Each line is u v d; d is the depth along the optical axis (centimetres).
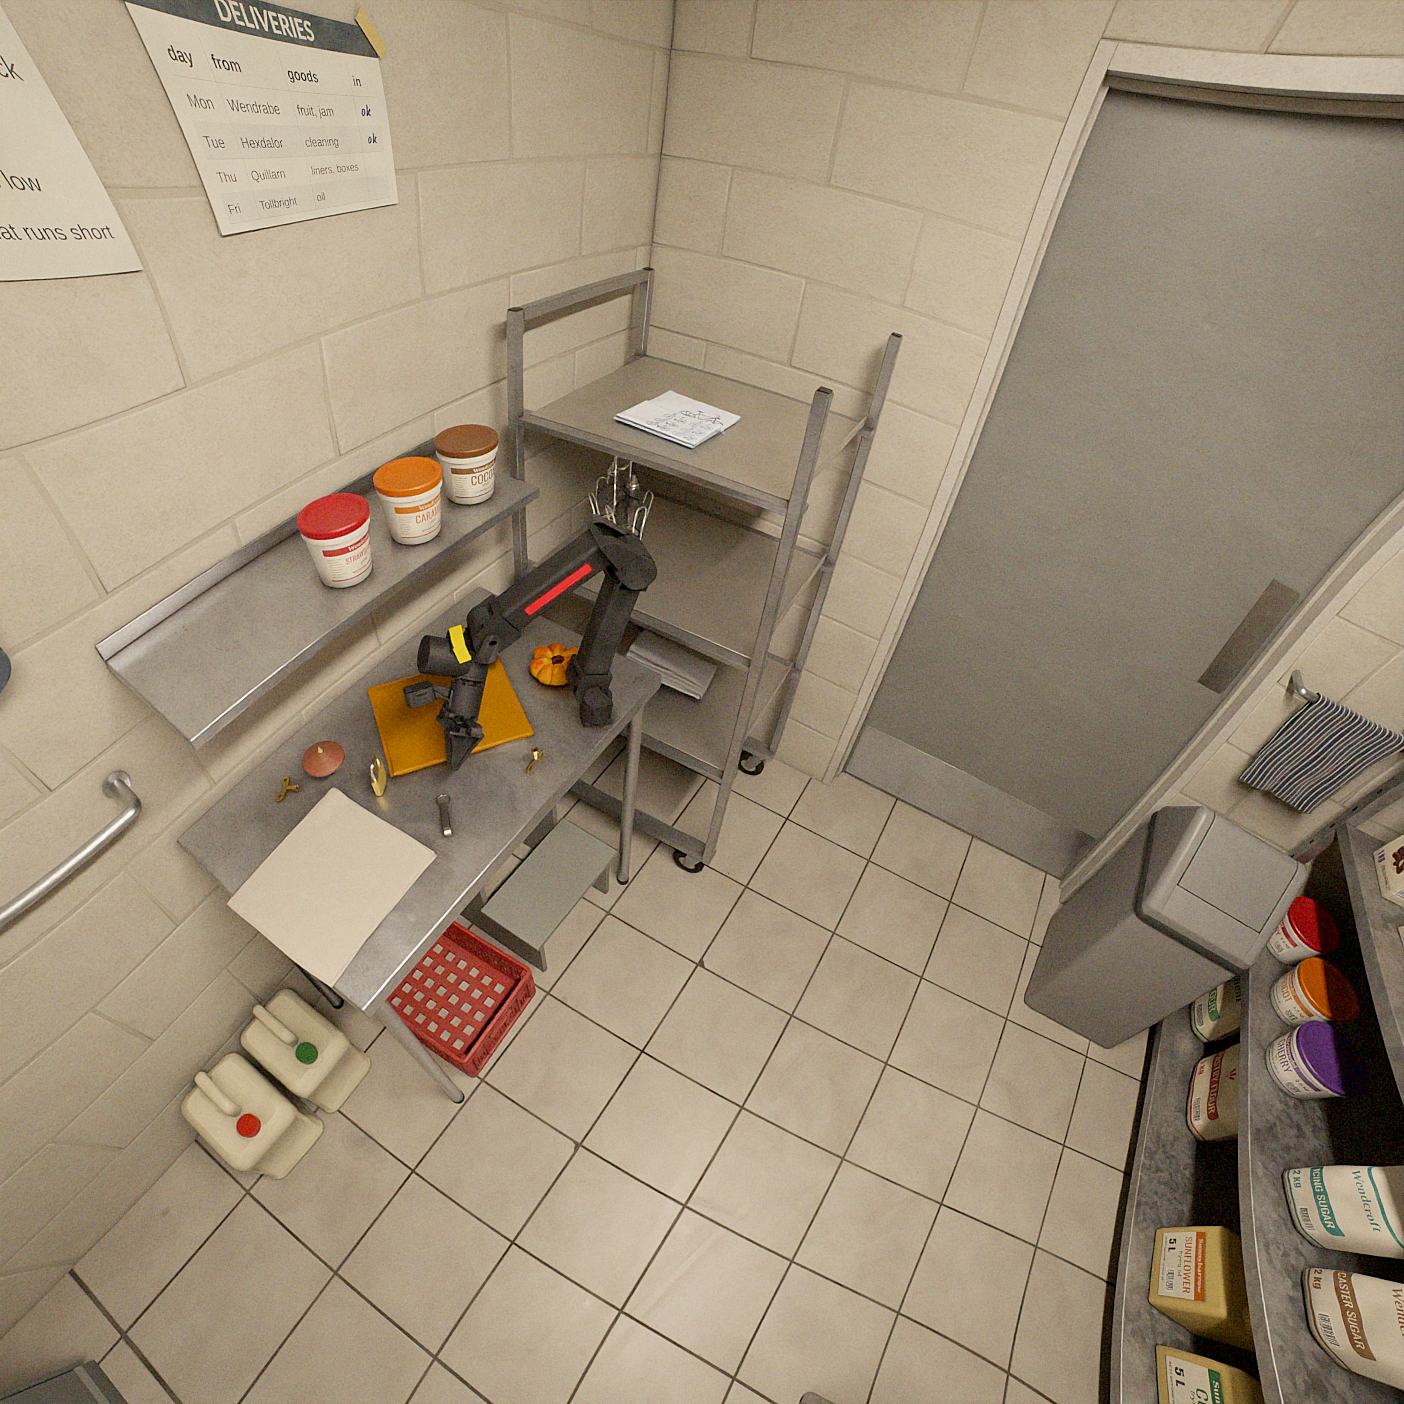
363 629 130.7
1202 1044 173.5
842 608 192.4
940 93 101.2
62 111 54.1
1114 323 118.6
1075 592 162.1
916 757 224.1
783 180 124.8
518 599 104.9
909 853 226.7
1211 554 136.6
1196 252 103.0
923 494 159.2
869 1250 143.6
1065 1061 181.3
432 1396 113.5
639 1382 119.8
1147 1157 150.5
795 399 150.4
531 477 157.5
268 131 67.0
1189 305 108.9
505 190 103.1
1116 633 162.4
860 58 102.9
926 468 154.6
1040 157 100.5
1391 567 110.1
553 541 179.5
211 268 69.6
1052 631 172.2
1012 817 218.7
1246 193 95.0
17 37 50.8
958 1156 161.5
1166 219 102.3
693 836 221.4
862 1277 139.0
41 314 58.1
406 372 108.2
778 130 117.9
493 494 115.7
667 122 125.8
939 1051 181.8
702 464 122.1
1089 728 183.6
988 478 156.1
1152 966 154.2
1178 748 171.2
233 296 73.7
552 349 139.7
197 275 68.6
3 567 64.4
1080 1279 140.1
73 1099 101.6
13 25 50.6
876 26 98.9
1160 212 102.1
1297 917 147.8
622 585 113.5
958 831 235.1
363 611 93.8
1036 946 207.5
